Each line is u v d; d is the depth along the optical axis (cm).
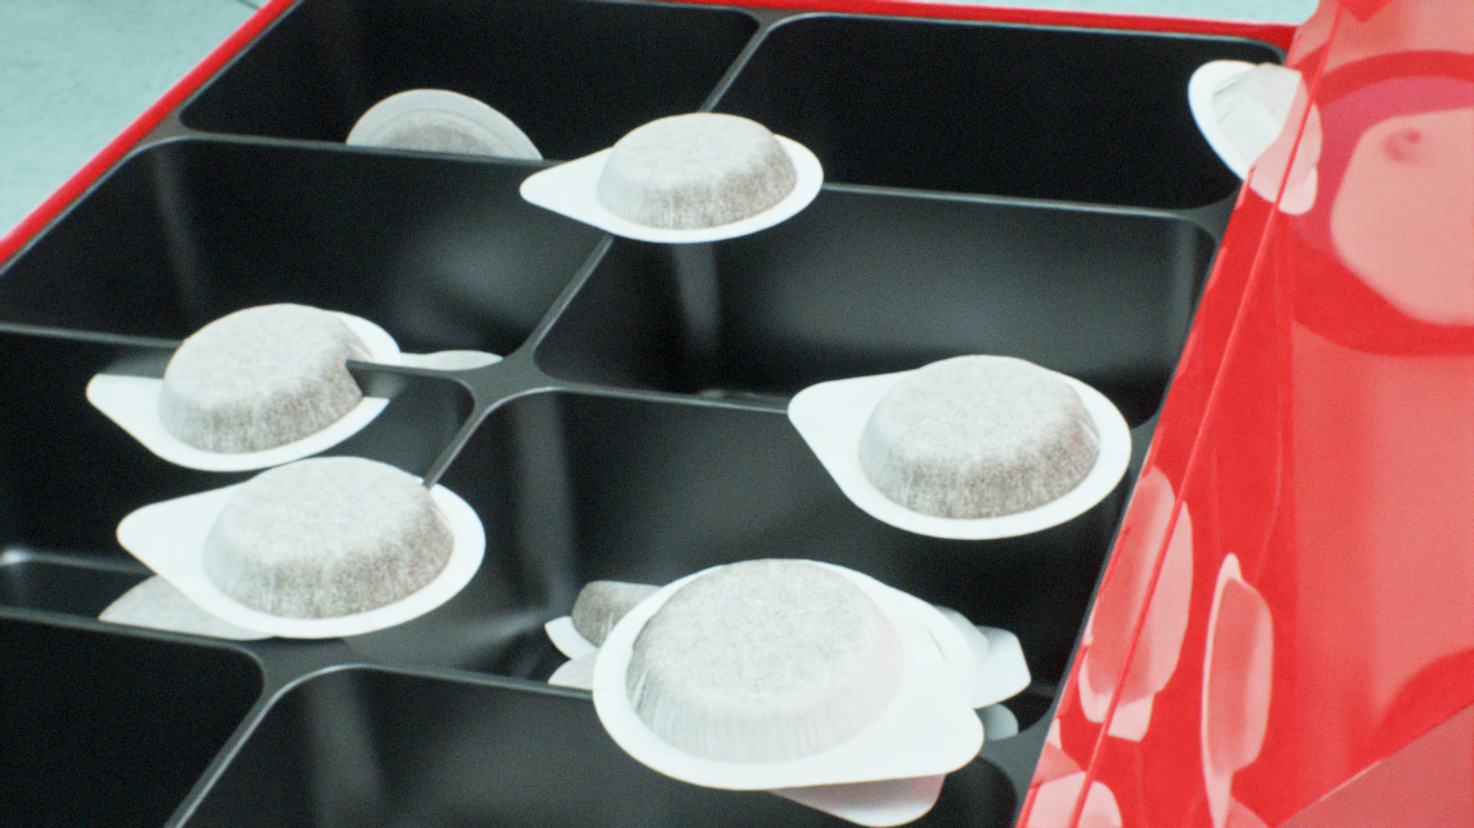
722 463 53.2
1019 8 67.2
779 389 62.9
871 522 52.7
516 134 62.6
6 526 59.5
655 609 45.3
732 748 42.1
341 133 73.8
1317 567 38.0
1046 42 66.9
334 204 64.4
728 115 65.3
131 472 58.0
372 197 64.0
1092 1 83.5
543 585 55.4
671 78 70.6
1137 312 59.2
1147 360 59.6
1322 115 56.0
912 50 68.1
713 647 43.0
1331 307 46.1
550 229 62.9
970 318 60.5
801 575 44.3
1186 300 58.5
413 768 46.9
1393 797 28.9
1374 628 34.9
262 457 53.9
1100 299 59.3
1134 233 58.4
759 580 44.3
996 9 67.4
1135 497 47.1
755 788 41.7
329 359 54.9
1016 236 59.3
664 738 42.7
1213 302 52.1
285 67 71.0
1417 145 49.0
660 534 54.4
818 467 52.6
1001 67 67.6
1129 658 41.6
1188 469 45.9
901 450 49.3
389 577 47.6
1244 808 34.1
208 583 48.1
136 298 64.8
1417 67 52.8
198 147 64.9
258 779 45.2
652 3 69.8
